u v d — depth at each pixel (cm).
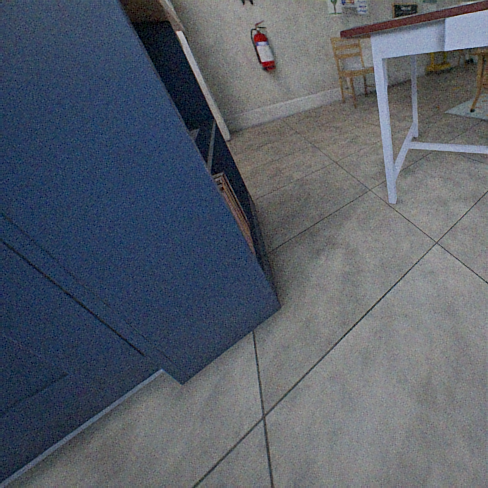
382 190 99.8
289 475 34.6
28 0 24.0
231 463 36.5
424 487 32.1
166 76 71.3
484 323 49.0
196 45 194.3
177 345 43.9
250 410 41.8
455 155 119.4
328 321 53.9
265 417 40.7
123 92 30.3
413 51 60.5
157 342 41.4
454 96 235.3
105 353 36.8
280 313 57.2
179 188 37.2
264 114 243.9
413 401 39.9
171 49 70.4
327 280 63.7
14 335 29.8
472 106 178.4
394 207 88.2
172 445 39.2
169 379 47.9
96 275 33.5
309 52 259.5
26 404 32.4
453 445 35.0
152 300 39.1
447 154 121.7
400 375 43.3
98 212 31.8
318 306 57.5
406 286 58.9
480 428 36.1
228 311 48.9
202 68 201.1
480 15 46.4
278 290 63.1
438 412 38.3
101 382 37.5
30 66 25.2
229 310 49.0
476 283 57.1
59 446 41.0
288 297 60.8
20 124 25.8
